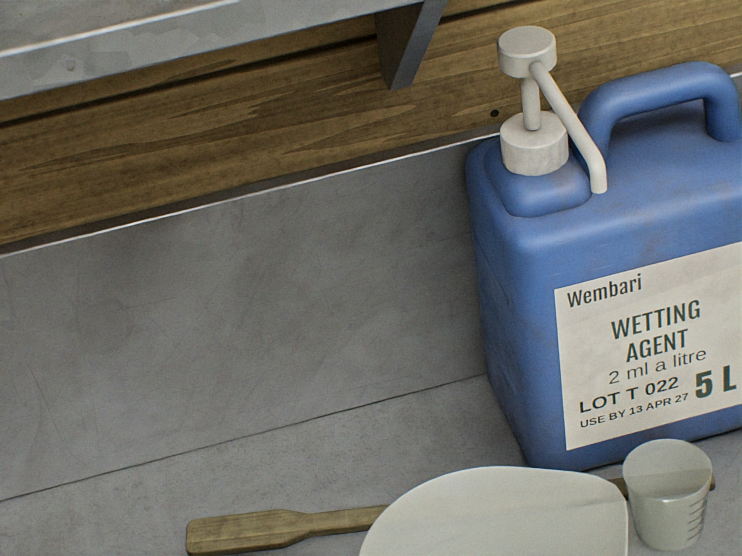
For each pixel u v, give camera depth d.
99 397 1.430
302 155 1.370
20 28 1.053
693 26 1.390
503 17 1.345
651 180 1.307
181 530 1.419
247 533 1.398
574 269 1.291
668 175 1.309
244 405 1.470
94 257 1.355
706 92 1.300
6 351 1.384
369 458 1.455
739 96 1.415
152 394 1.441
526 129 1.299
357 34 1.323
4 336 1.376
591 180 1.162
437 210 1.407
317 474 1.448
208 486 1.452
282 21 1.066
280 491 1.439
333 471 1.449
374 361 1.477
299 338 1.445
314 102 1.347
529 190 1.287
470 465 1.437
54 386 1.413
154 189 1.356
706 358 1.370
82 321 1.385
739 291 1.340
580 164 1.315
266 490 1.441
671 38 1.391
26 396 1.412
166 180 1.354
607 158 1.332
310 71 1.331
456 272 1.446
